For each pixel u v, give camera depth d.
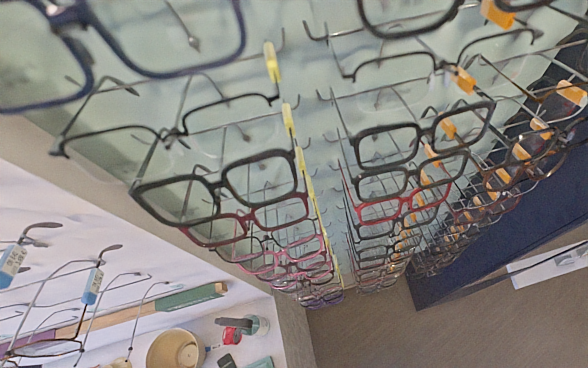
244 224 0.301
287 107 0.276
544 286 1.800
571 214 0.446
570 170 0.428
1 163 0.247
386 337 1.715
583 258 1.352
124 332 0.870
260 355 0.947
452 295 1.233
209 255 0.589
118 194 0.369
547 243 0.545
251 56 0.235
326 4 0.259
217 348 0.951
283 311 1.103
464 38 0.334
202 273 0.616
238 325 0.772
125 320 0.676
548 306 1.767
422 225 0.458
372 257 0.566
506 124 0.497
